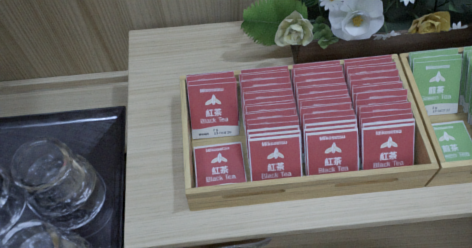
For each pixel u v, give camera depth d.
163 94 0.635
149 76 0.652
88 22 0.757
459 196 0.550
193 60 0.665
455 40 0.637
